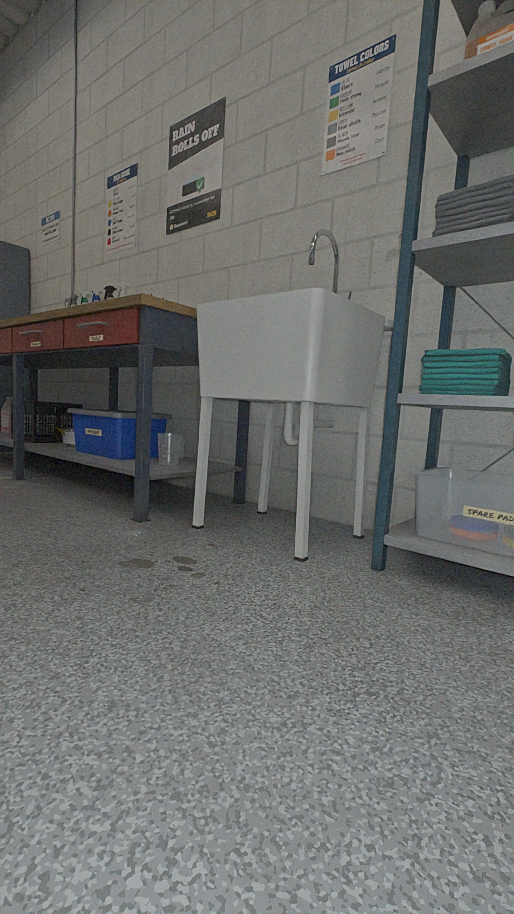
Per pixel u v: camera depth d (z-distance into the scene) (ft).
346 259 6.383
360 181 6.189
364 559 5.053
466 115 4.494
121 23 9.367
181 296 8.625
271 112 7.074
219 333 5.315
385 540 4.632
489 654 3.144
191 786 1.909
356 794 1.919
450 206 4.307
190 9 8.081
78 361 8.858
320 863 1.616
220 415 8.126
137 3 9.007
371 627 3.440
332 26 6.335
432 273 4.925
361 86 6.095
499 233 3.829
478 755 2.185
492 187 4.070
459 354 4.330
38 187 11.988
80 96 10.484
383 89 5.905
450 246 4.130
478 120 4.558
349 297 6.132
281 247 7.085
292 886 1.532
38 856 1.581
